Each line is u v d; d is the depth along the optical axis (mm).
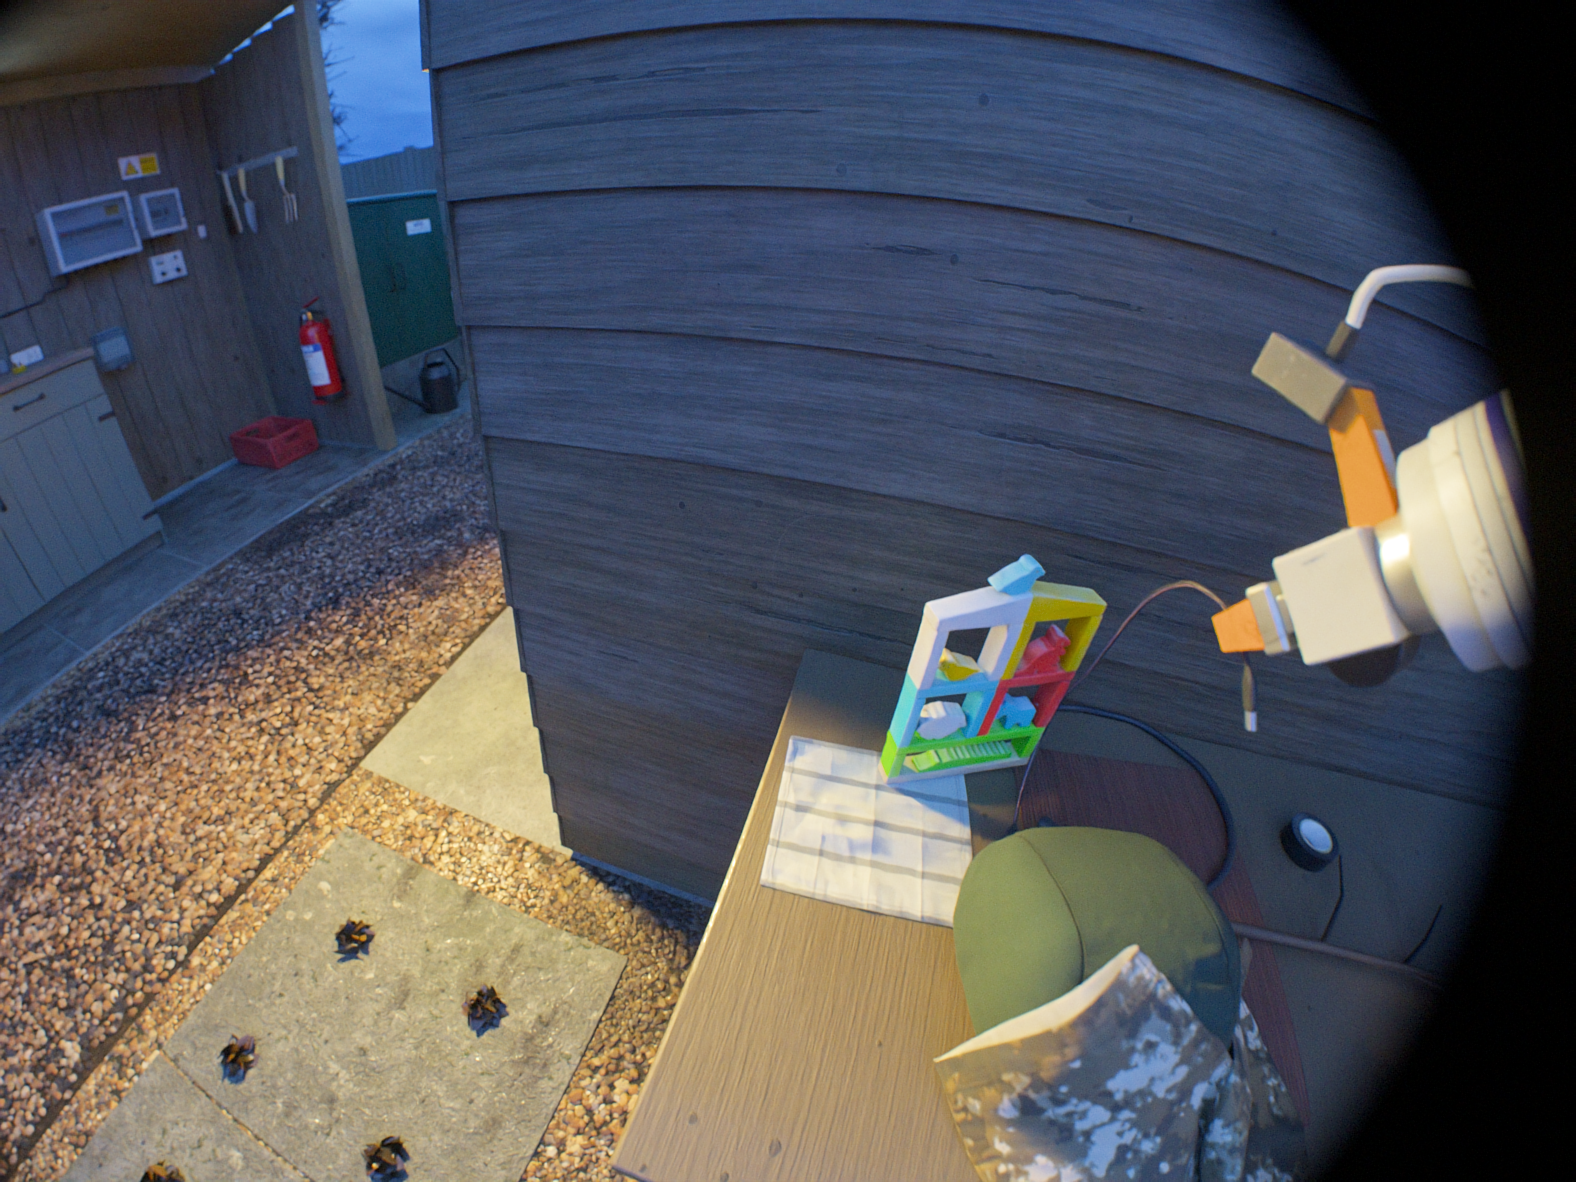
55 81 1522
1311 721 457
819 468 541
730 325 495
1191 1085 228
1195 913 270
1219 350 346
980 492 492
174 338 2538
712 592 681
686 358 535
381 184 5711
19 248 1722
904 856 442
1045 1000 264
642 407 578
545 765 1037
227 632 1847
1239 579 430
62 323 2009
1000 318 408
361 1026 927
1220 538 417
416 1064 881
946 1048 327
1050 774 488
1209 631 464
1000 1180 251
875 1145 286
